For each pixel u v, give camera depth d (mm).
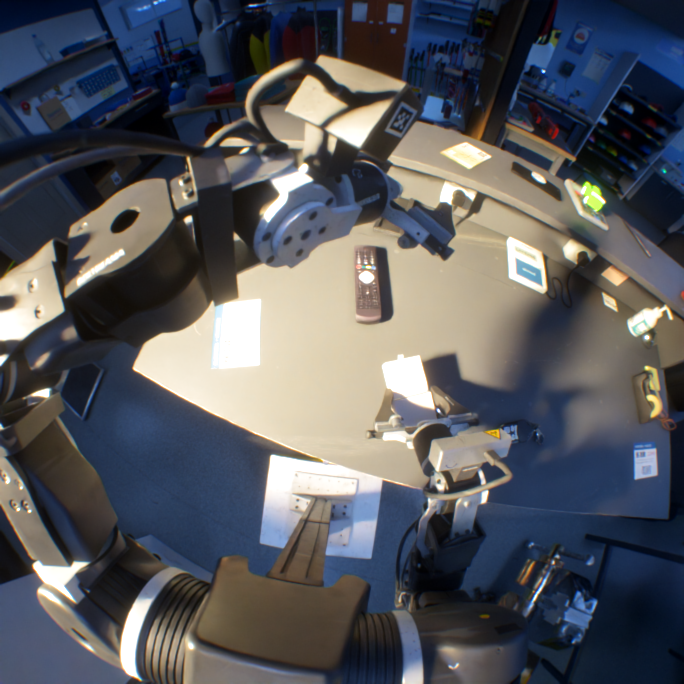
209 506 1130
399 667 87
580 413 469
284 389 503
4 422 75
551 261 647
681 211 1895
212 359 523
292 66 68
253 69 1585
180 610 105
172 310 135
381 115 99
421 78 2801
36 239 1619
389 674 83
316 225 144
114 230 103
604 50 1215
